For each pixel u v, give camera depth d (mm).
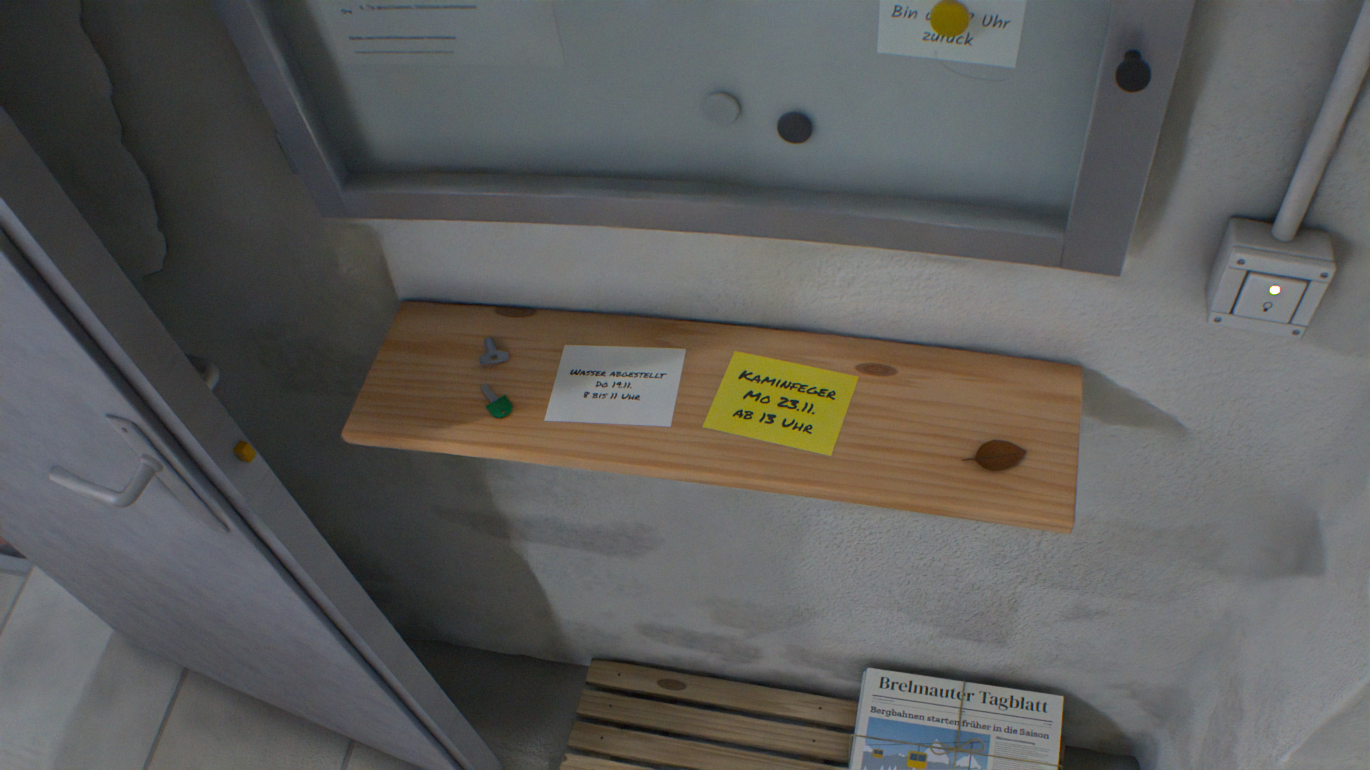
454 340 1141
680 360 1084
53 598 2315
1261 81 698
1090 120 710
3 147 704
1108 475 1171
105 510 1324
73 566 1743
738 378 1064
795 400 1043
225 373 1411
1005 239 833
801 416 1034
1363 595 985
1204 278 887
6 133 702
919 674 1757
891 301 1016
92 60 931
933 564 1444
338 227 1100
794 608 1660
